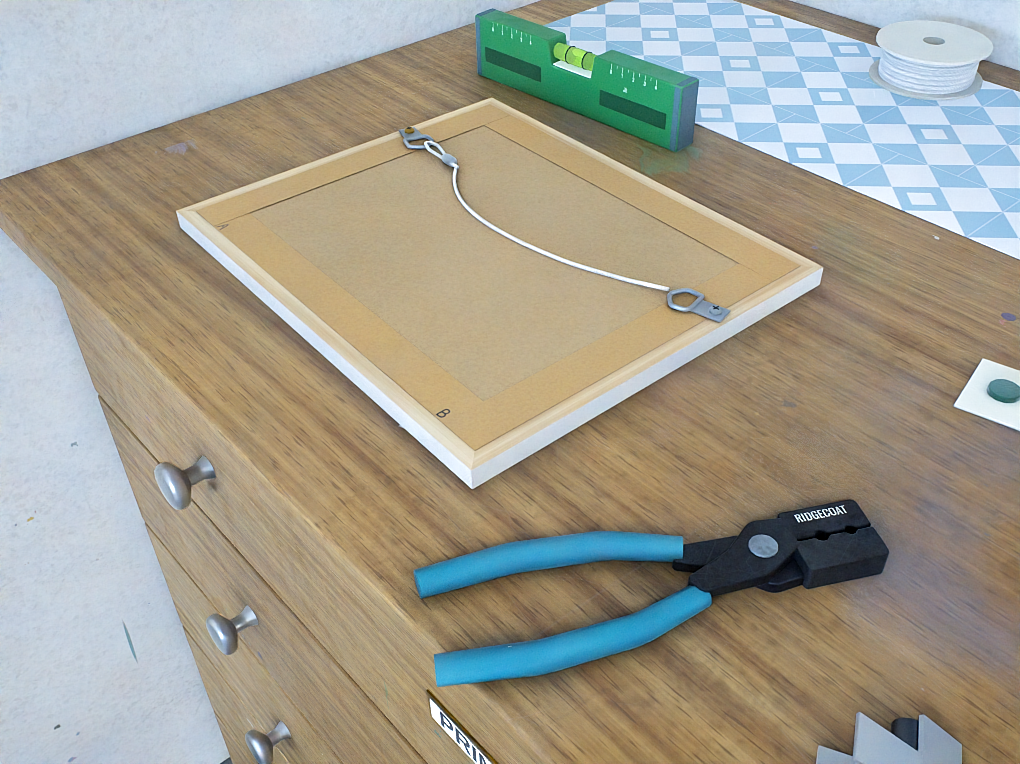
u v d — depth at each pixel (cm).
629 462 47.2
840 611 40.5
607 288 55.9
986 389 50.6
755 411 49.8
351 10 83.8
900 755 33.6
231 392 51.5
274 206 63.3
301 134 73.7
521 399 48.7
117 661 101.5
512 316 54.0
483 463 45.5
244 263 58.3
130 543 95.2
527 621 40.4
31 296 77.1
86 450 87.0
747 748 36.0
